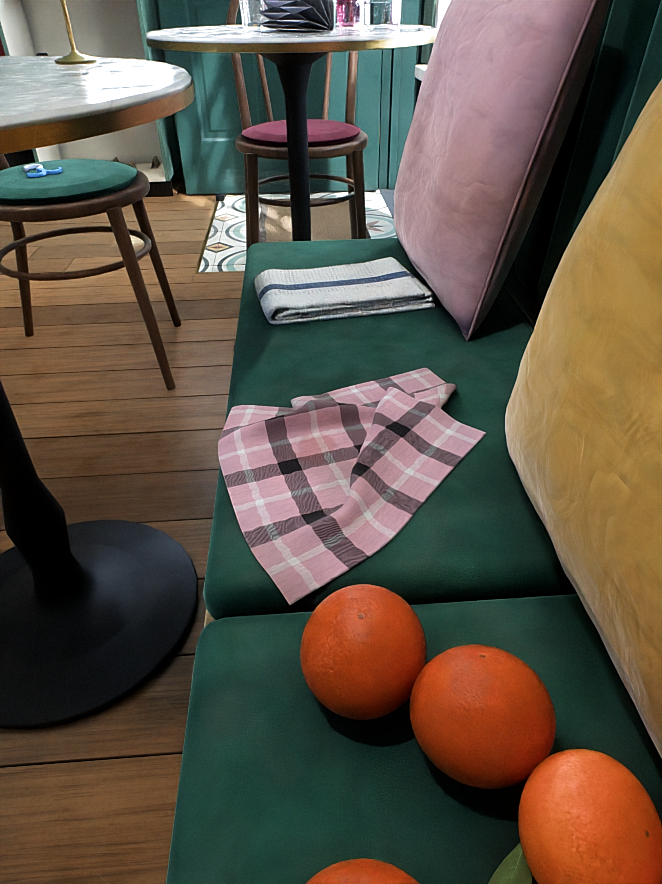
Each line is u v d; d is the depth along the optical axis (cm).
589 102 67.2
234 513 49.9
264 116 283.8
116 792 76.7
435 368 68.6
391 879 23.9
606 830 25.3
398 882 23.8
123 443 136.4
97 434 139.3
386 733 35.0
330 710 34.1
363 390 64.8
